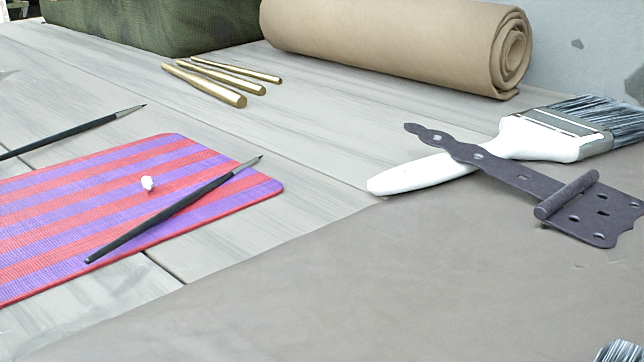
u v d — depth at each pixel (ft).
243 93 2.090
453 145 1.481
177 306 1.039
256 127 1.799
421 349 0.934
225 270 1.130
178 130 1.788
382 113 1.888
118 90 2.145
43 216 1.321
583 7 1.952
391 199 1.373
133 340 0.962
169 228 1.266
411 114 1.876
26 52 2.657
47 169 1.539
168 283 1.106
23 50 2.690
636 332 0.961
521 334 0.961
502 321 0.988
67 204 1.368
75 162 1.575
